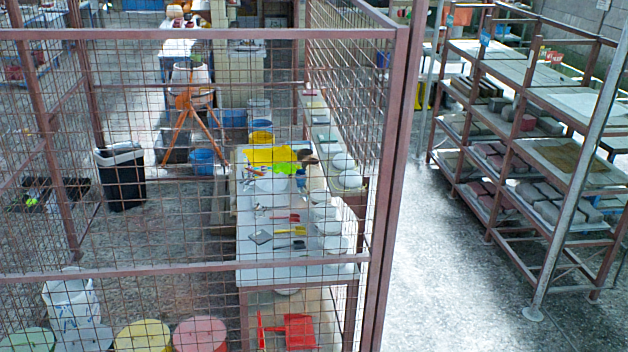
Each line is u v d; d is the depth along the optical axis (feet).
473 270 12.145
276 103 22.643
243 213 9.083
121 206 14.033
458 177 14.966
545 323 10.594
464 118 15.750
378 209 6.701
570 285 11.732
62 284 9.841
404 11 19.956
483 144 13.943
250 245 8.206
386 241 6.995
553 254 9.928
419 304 11.021
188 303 10.864
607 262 10.704
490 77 27.333
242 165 10.828
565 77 11.909
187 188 15.418
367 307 7.577
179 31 5.263
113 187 13.586
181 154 16.772
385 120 6.137
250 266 6.931
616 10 25.702
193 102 14.487
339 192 7.026
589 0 27.698
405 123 6.097
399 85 5.858
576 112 9.704
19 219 13.641
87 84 13.436
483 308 10.958
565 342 10.127
